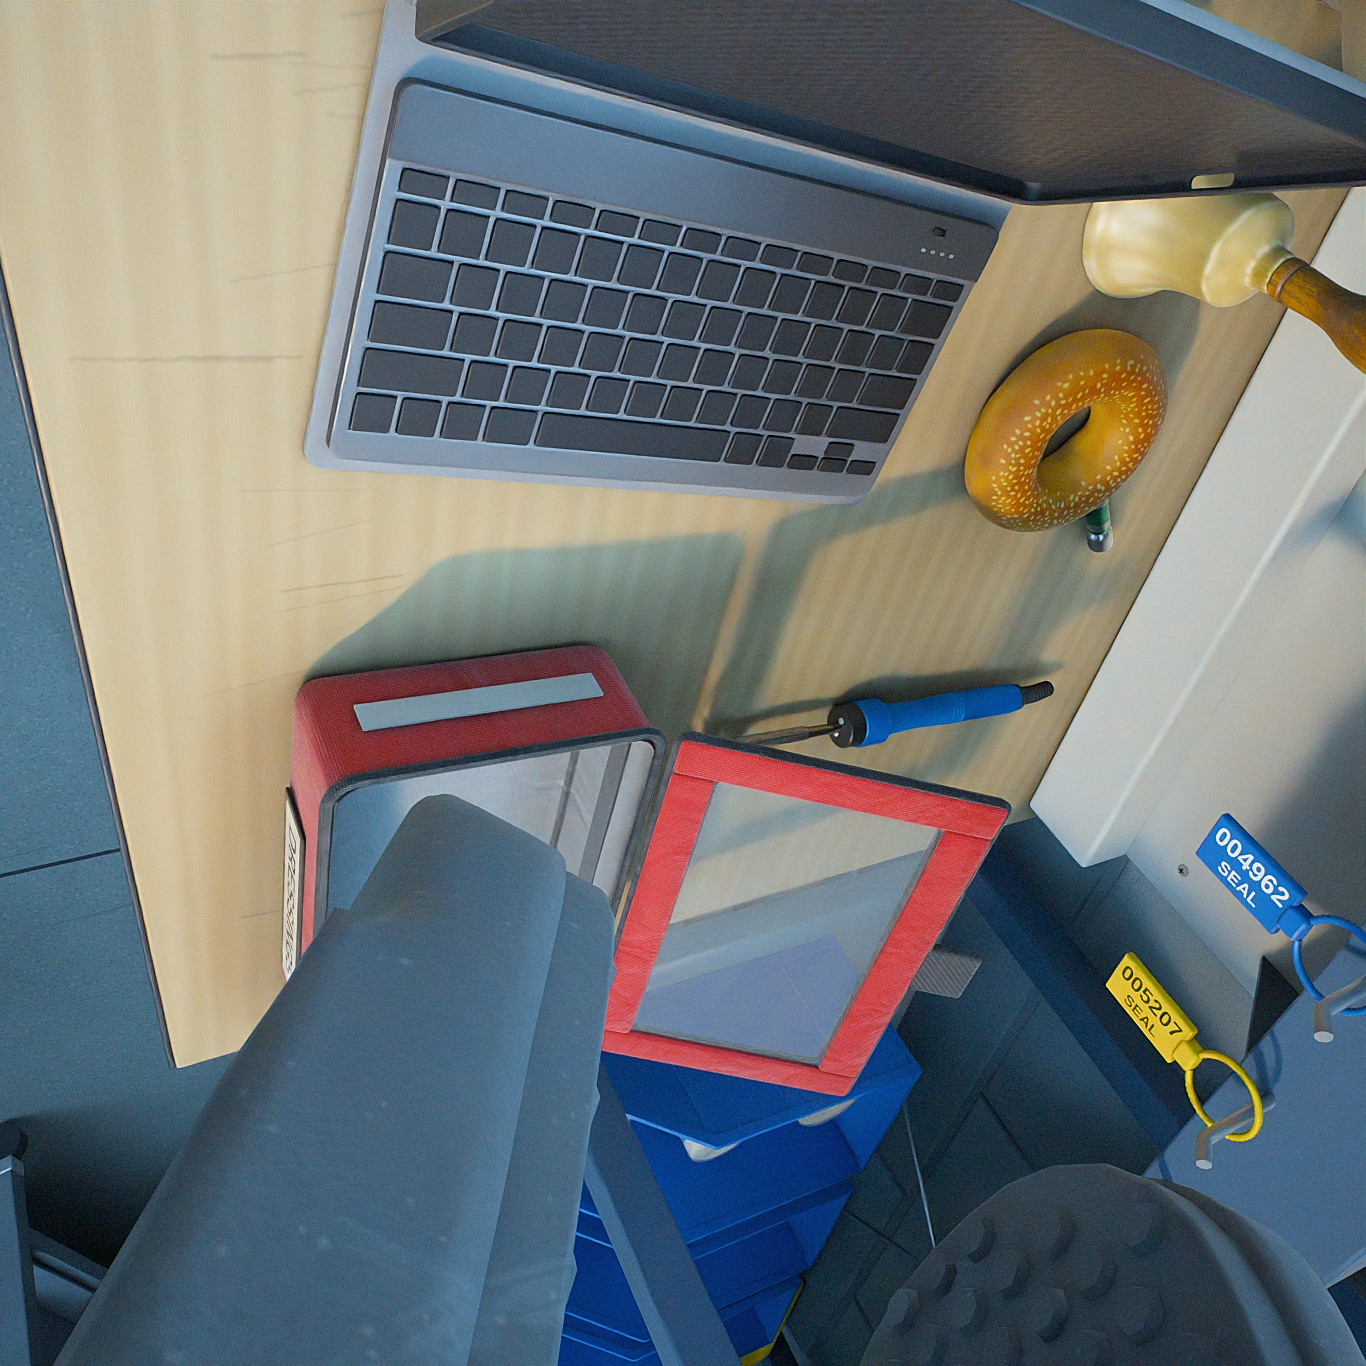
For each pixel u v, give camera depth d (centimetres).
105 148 33.7
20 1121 199.0
